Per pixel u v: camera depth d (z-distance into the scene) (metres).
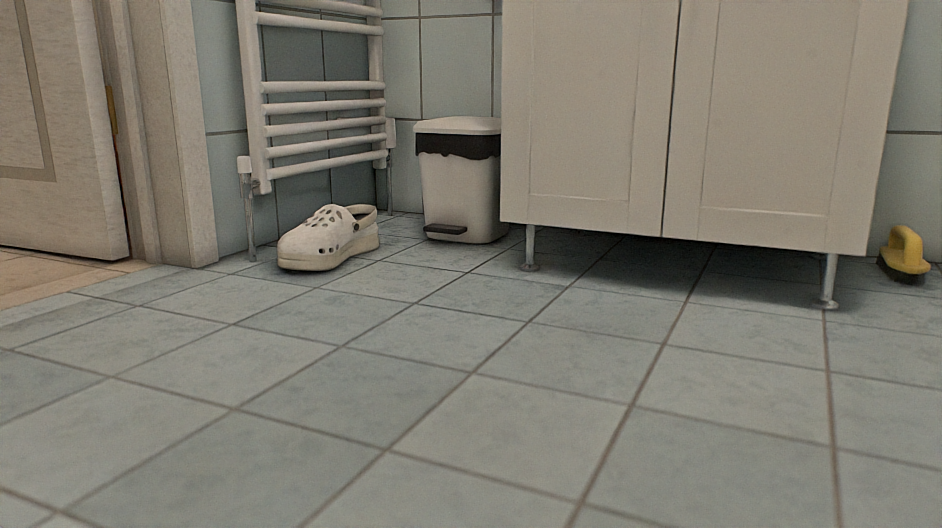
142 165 1.287
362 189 1.805
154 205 1.317
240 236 1.421
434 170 1.478
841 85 0.965
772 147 1.021
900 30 0.915
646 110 1.079
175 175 1.272
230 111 1.359
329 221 1.320
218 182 1.351
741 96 1.023
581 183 1.163
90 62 1.253
